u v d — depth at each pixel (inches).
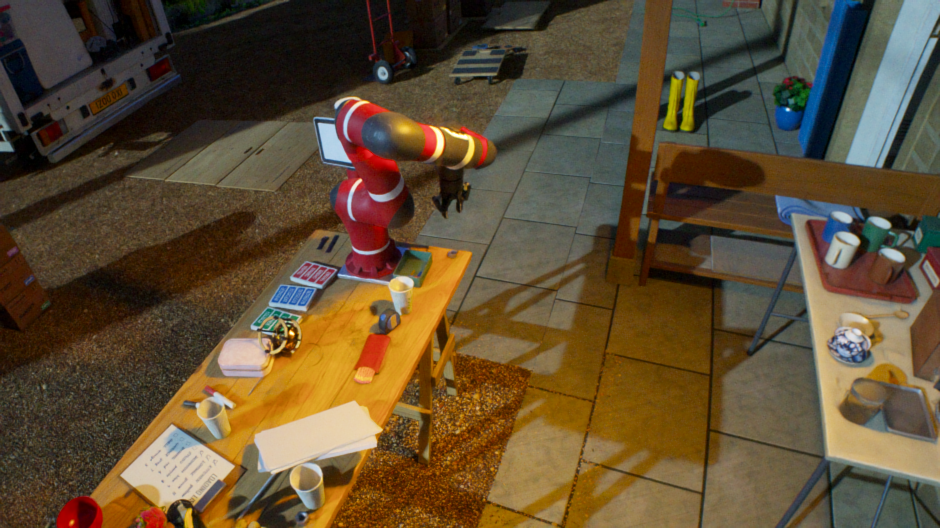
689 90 141.99
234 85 262.99
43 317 143.34
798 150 127.36
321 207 154.47
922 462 40.65
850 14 98.77
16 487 100.42
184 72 304.28
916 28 91.32
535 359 97.29
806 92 125.48
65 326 137.83
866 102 104.36
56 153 195.57
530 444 84.63
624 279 104.85
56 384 121.23
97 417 110.65
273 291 79.95
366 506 83.30
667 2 72.04
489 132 168.09
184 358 118.85
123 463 61.54
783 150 128.75
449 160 52.65
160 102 268.63
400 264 76.29
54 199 204.34
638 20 225.90
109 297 143.40
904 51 94.66
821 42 129.53
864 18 97.66
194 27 405.10
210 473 57.78
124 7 221.46
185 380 113.40
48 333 137.18
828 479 66.80
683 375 86.85
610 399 87.14
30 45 192.64
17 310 137.79
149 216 174.03
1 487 101.12
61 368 125.10
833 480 66.40
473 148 54.08
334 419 57.58
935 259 53.61
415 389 98.77
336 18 327.60
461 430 89.91
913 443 42.12
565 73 193.03
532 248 120.99
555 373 93.83
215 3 419.14
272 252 142.43
